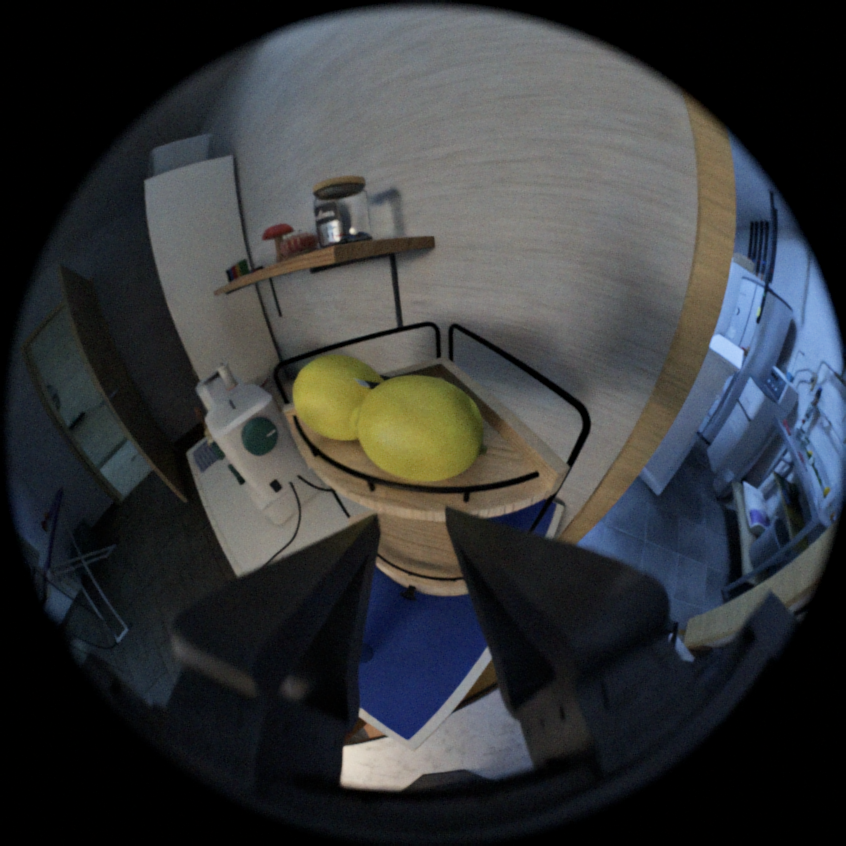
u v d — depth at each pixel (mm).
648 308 229
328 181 216
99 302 661
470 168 242
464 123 185
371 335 249
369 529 80
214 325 719
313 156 325
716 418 1285
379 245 279
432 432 147
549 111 116
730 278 848
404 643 329
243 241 652
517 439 197
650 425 301
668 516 1074
